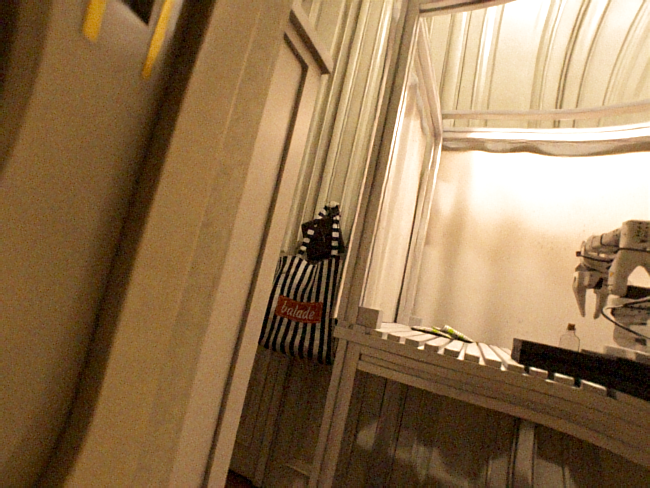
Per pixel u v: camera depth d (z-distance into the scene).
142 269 0.134
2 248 0.104
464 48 1.470
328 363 1.312
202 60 0.145
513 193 1.175
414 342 0.595
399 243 1.108
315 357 1.327
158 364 0.147
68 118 0.114
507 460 1.103
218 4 0.148
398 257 1.117
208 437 0.468
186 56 0.145
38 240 0.111
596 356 0.498
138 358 0.138
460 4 0.721
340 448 0.619
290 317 1.405
